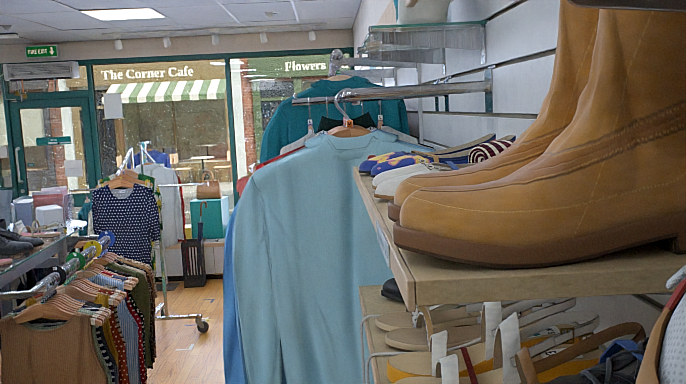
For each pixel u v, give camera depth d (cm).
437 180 63.0
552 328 90.2
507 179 53.0
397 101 248.9
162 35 775.0
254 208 150.7
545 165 51.0
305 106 248.6
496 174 61.8
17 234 303.9
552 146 53.6
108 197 511.9
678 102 49.7
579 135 51.0
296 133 249.5
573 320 82.9
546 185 49.4
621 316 83.5
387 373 91.5
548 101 64.6
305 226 151.5
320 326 154.2
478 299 47.1
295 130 249.4
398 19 146.2
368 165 118.4
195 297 686.4
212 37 727.7
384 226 68.4
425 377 86.5
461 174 63.3
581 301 96.7
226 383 161.1
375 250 152.4
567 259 48.9
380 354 101.2
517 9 121.0
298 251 151.9
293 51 799.8
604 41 51.3
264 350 154.6
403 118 249.7
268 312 153.3
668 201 50.6
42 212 345.2
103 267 334.2
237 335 159.7
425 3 141.1
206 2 559.8
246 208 150.9
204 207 767.5
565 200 49.0
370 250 152.4
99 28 732.9
